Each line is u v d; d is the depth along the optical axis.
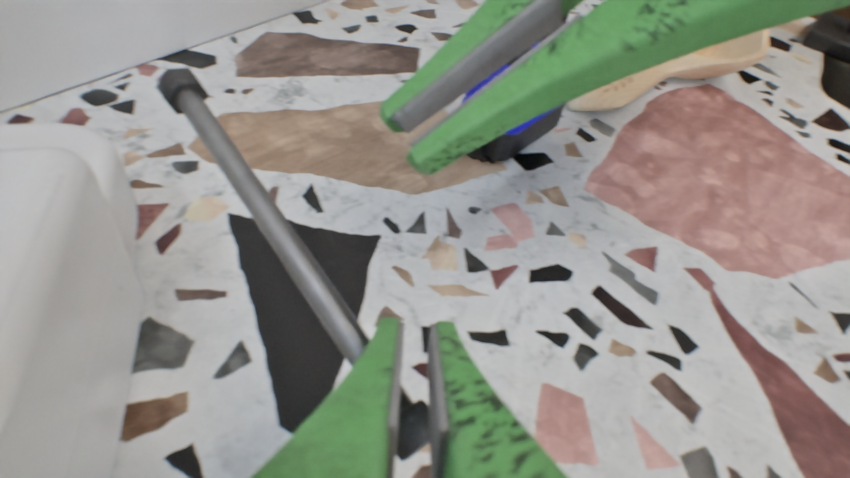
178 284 0.177
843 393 0.183
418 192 0.224
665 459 0.158
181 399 0.151
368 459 0.052
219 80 0.260
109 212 0.138
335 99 0.262
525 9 0.097
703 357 0.186
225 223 0.198
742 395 0.177
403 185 0.226
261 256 0.190
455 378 0.073
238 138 0.232
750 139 0.290
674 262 0.216
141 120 0.231
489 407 0.065
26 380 0.090
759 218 0.244
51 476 0.095
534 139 0.249
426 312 0.183
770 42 0.387
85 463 0.110
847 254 0.235
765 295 0.210
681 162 0.266
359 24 0.319
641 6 0.088
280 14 0.311
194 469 0.139
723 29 0.091
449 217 0.216
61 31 0.223
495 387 0.167
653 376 0.178
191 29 0.270
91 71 0.242
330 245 0.197
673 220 0.234
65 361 0.105
